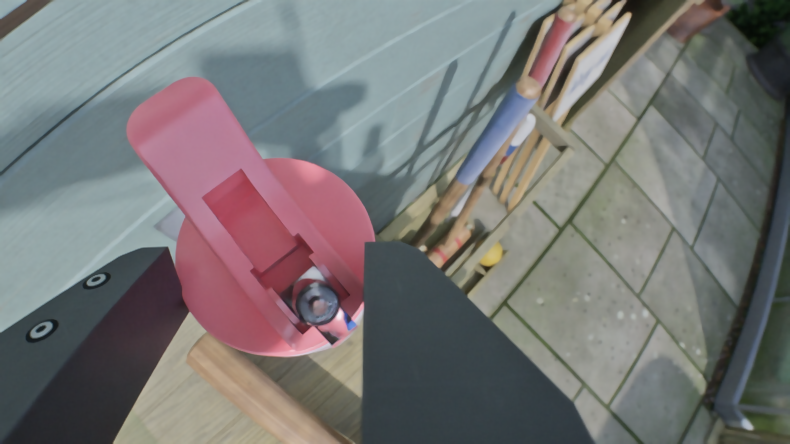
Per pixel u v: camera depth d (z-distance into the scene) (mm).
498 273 1212
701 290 1331
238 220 112
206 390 271
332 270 103
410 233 1190
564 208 1335
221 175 96
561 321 1190
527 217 1296
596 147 1465
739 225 1503
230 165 96
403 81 406
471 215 1264
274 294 97
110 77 136
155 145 84
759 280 1404
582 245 1298
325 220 116
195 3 142
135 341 76
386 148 562
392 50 327
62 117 128
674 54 1869
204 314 101
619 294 1259
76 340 58
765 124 1879
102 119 148
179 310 99
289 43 218
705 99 1782
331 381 290
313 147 369
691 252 1384
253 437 265
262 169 101
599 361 1164
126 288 75
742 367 1162
